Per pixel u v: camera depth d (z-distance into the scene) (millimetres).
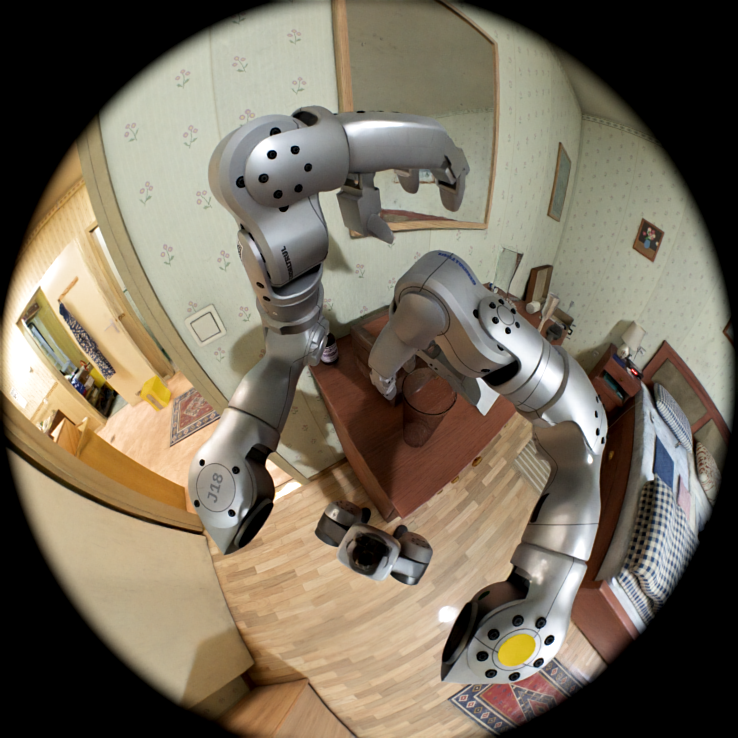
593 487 80
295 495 1092
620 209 474
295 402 676
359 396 463
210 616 400
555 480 115
